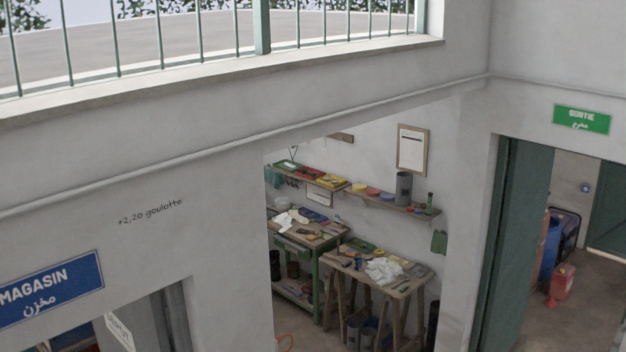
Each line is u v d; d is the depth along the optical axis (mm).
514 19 2333
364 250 3989
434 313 3667
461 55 2280
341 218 4341
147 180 1270
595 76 2125
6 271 1047
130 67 1336
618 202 5003
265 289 1707
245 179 1515
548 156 3308
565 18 2148
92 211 1177
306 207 4648
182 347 1602
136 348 1862
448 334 3220
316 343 4118
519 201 3017
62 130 1073
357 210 4169
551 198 5545
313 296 4232
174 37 2140
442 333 3256
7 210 1004
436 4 2091
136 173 1215
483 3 2323
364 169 3982
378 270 3667
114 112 1156
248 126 1470
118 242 1251
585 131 2233
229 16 3591
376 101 1890
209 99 1346
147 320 1648
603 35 2042
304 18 3096
